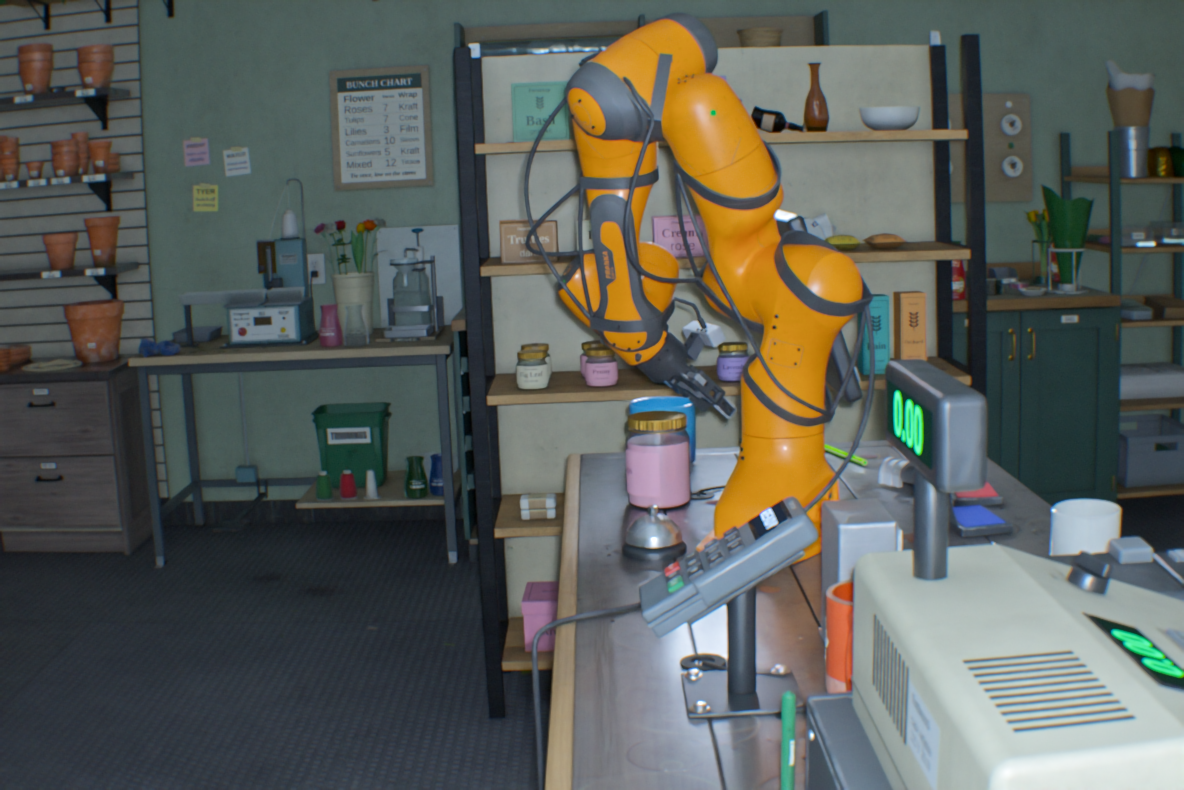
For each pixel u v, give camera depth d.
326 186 5.504
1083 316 4.832
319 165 5.493
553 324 3.794
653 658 1.403
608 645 1.449
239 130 5.475
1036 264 5.516
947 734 0.693
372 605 4.560
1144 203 5.486
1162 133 5.445
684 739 1.194
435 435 5.639
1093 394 4.878
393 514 5.681
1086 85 5.422
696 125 1.678
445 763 3.285
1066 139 5.413
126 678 3.877
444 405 4.991
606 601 1.599
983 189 3.366
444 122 5.467
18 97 5.160
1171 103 5.427
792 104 3.708
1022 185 5.464
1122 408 5.000
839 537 1.323
